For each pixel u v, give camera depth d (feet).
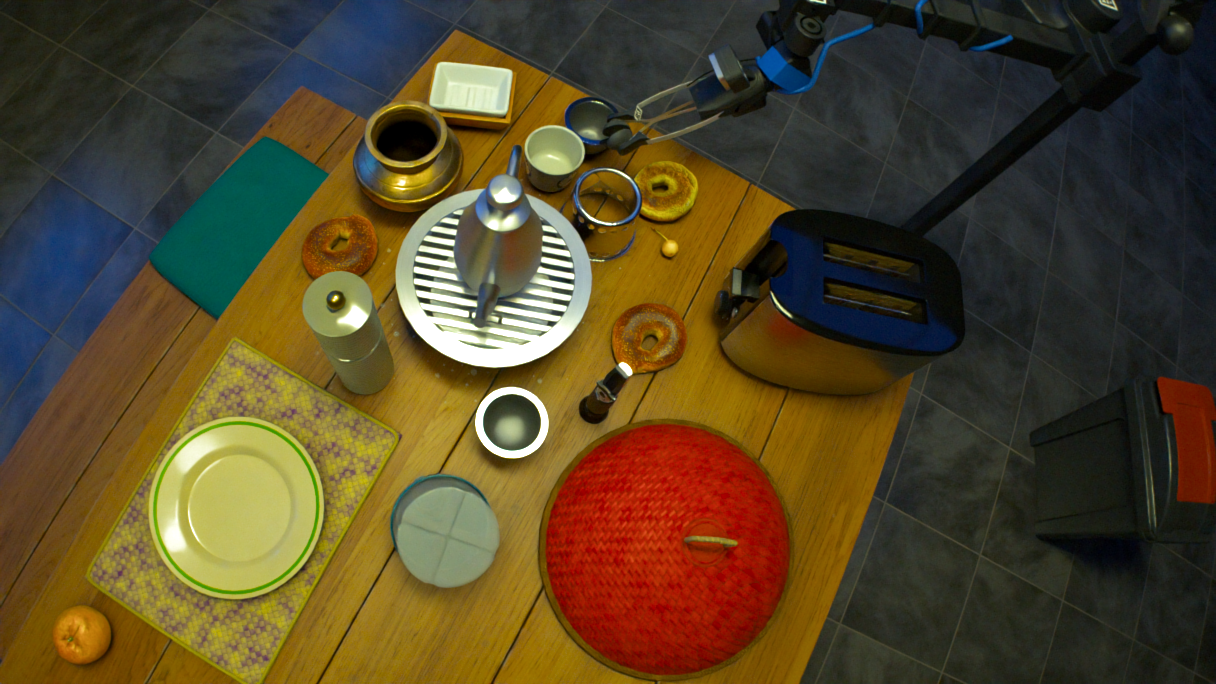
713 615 2.505
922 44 7.814
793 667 2.790
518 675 2.583
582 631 2.623
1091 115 8.185
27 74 5.471
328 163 4.219
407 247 2.770
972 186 4.060
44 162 5.250
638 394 3.052
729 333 3.060
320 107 4.336
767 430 3.115
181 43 5.889
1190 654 5.904
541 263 3.134
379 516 2.677
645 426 2.962
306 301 2.157
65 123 5.403
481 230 2.406
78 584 2.329
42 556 3.147
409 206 2.905
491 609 2.647
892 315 2.981
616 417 2.999
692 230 3.371
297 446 2.628
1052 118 3.347
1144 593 6.017
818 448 3.135
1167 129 8.583
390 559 2.633
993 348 6.537
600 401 2.708
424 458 2.786
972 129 7.499
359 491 2.679
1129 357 6.935
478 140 3.306
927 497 5.870
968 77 7.804
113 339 3.602
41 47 5.588
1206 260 7.843
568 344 3.063
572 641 2.665
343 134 4.304
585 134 3.426
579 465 2.846
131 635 2.319
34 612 2.250
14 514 3.175
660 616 2.480
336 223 2.949
